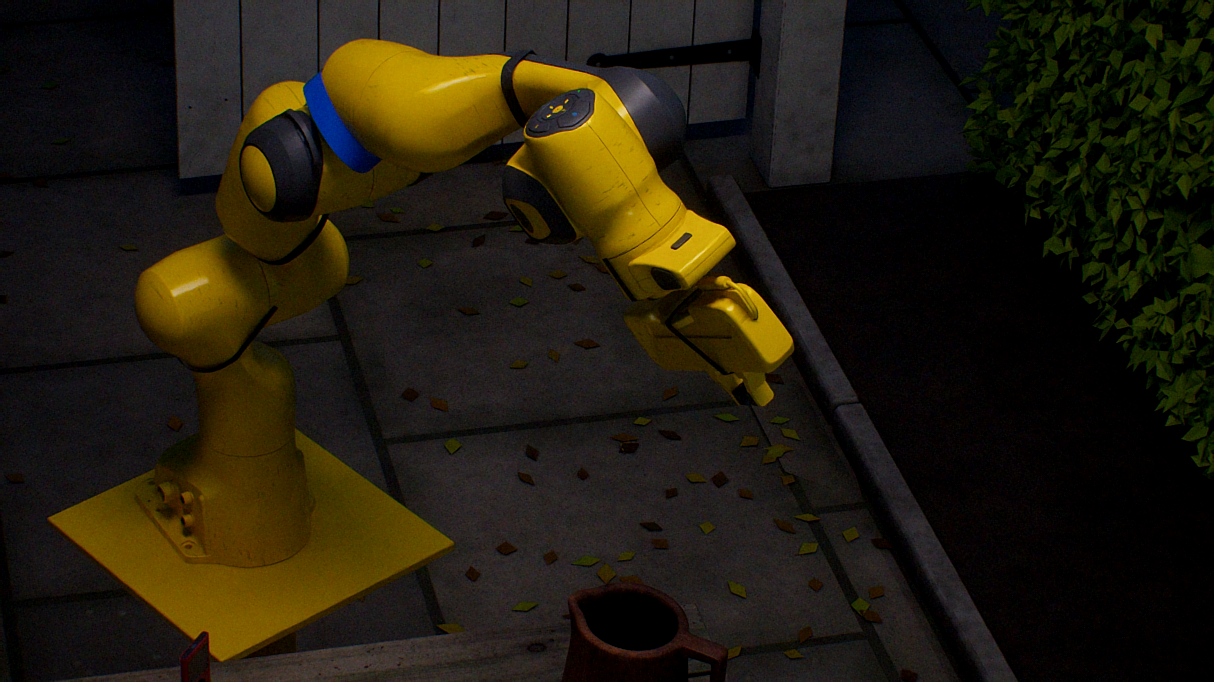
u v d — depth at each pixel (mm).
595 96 2589
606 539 4425
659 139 2682
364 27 5065
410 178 3019
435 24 5102
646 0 5199
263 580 3378
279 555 3405
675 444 4640
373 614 4247
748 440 4654
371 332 4864
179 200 5190
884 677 4183
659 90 2689
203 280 3197
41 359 4751
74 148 5326
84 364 4748
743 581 4355
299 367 4769
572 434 4649
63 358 4757
